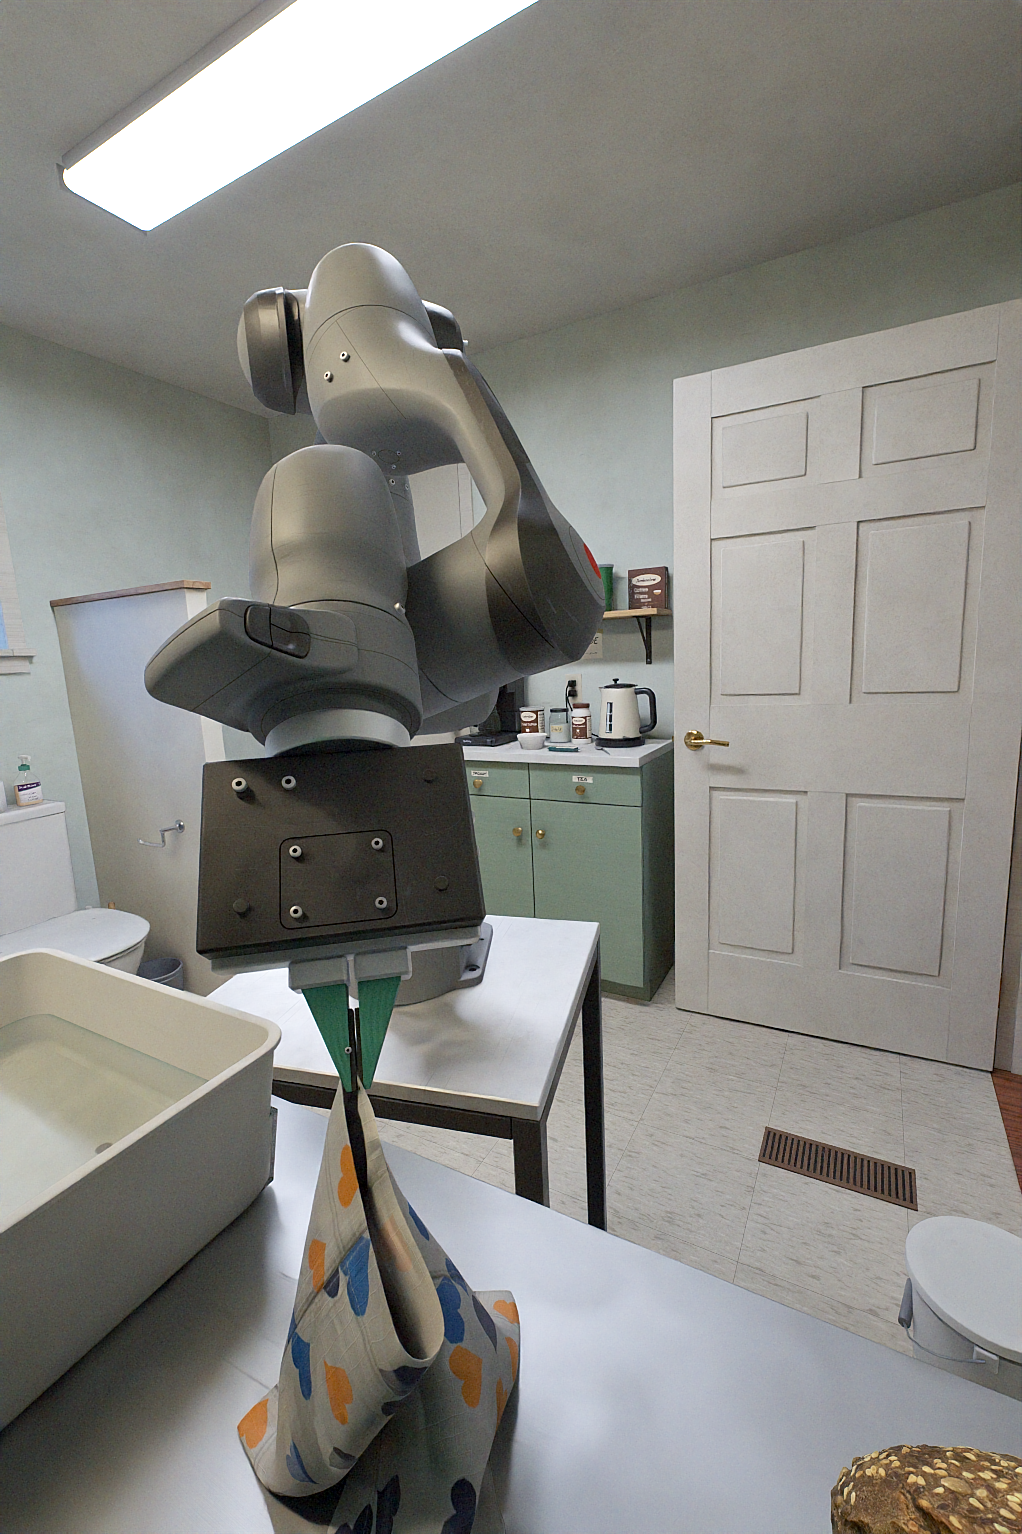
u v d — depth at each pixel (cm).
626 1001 236.8
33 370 233.6
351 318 48.6
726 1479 27.9
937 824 183.9
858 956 199.2
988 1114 172.8
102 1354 34.3
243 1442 29.9
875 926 195.6
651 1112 179.7
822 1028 207.3
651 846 228.6
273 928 27.3
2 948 196.0
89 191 154.1
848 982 201.5
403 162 160.7
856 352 173.9
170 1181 37.0
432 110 145.8
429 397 45.2
